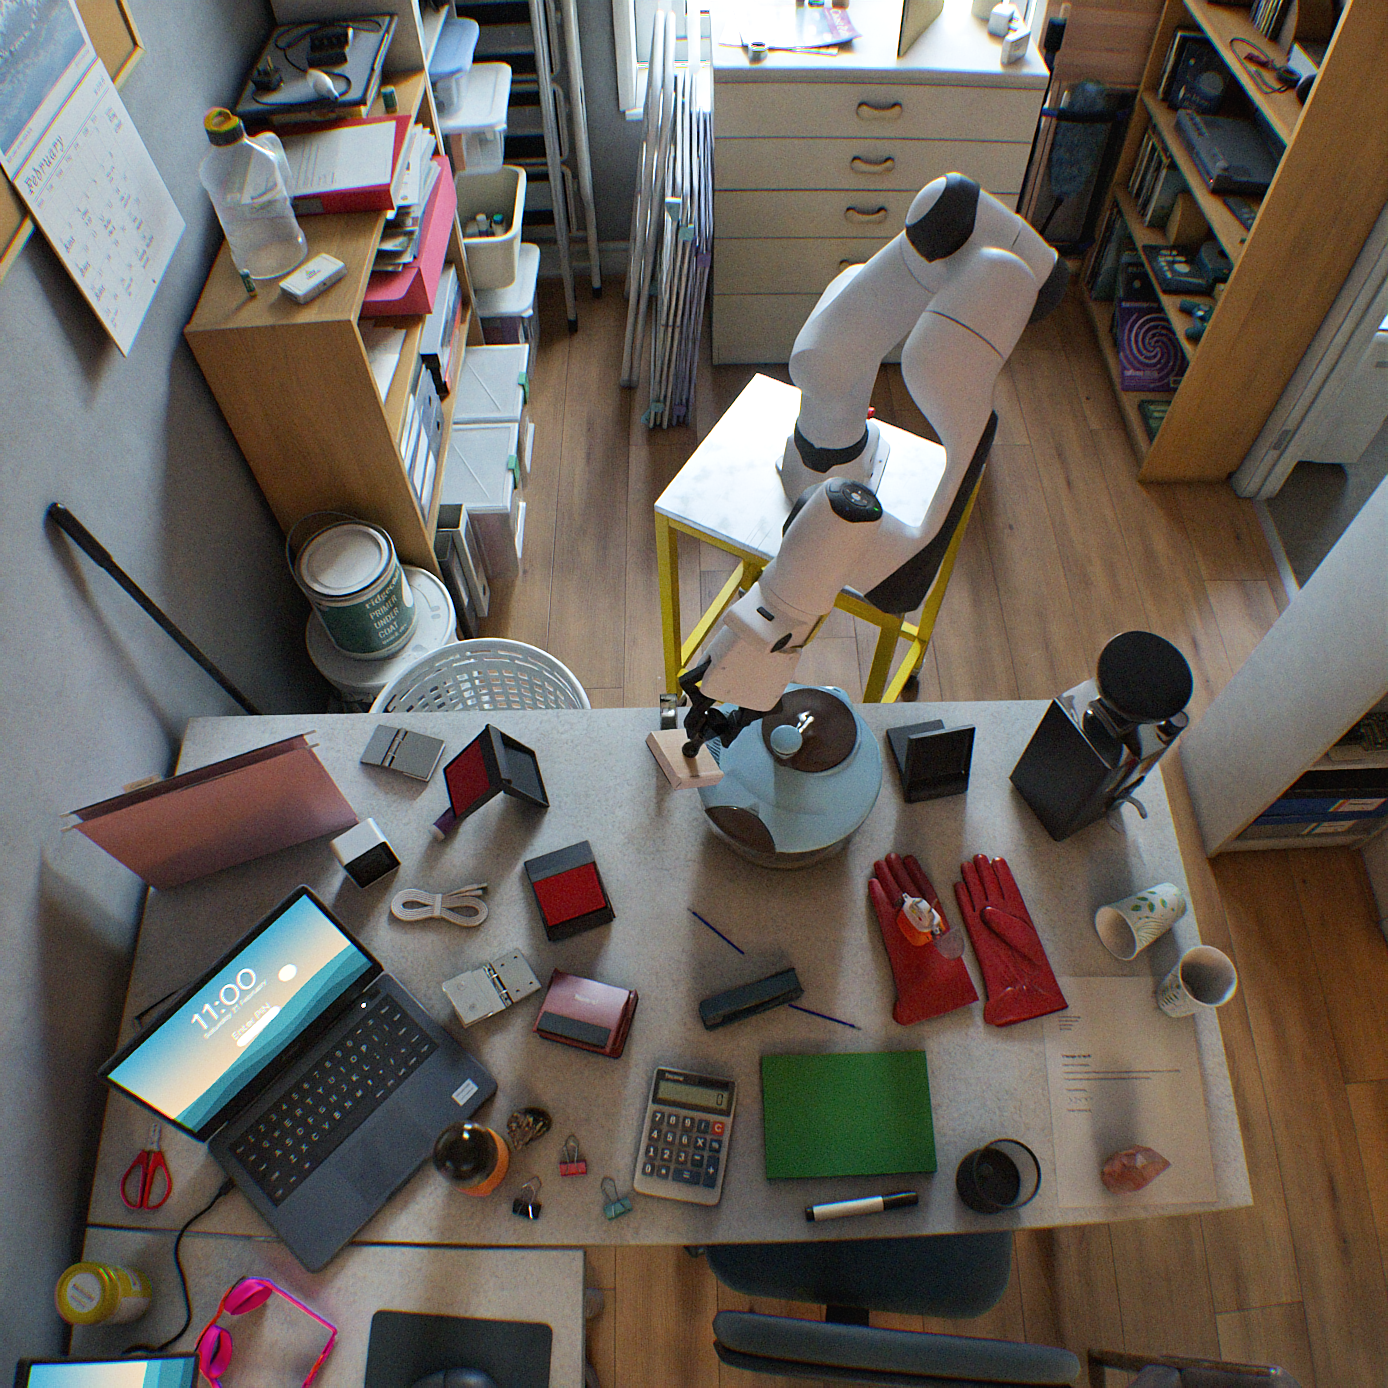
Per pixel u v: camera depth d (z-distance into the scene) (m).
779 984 1.324
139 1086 1.131
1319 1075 1.976
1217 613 2.555
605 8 2.483
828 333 1.415
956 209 1.129
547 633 2.533
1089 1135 1.258
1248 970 2.093
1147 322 2.821
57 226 1.184
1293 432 2.528
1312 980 2.077
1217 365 2.404
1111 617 2.548
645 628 2.538
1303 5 1.997
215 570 1.729
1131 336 2.822
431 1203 1.225
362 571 1.819
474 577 2.312
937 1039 1.325
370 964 1.329
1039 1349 0.985
